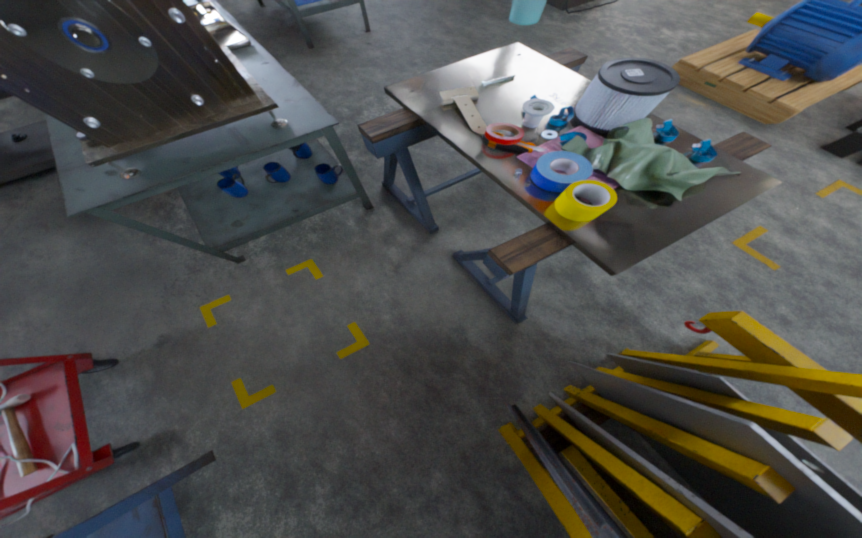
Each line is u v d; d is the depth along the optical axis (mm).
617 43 2026
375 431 966
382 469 916
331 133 869
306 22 2320
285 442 960
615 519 842
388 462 924
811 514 407
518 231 1319
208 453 939
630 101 635
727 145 732
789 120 1603
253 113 739
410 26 2234
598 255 574
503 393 1007
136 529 716
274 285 1232
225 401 1025
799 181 1401
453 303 1168
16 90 524
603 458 585
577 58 936
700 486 735
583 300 1156
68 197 723
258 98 743
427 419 978
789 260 1208
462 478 899
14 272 1306
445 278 1221
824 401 718
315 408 1005
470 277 1219
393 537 839
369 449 943
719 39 2007
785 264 1200
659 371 751
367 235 1337
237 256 1306
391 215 1386
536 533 833
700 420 483
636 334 1086
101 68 544
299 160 1336
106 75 557
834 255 1211
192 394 1039
